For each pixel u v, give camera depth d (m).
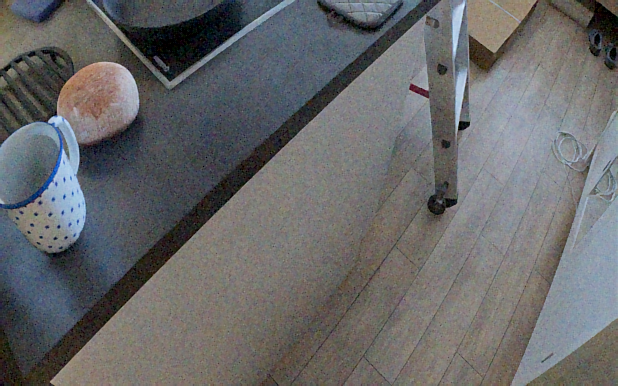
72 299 0.381
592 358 0.763
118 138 0.490
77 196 0.388
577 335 0.820
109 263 0.404
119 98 0.452
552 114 1.890
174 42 0.580
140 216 0.435
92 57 0.570
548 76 2.049
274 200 0.648
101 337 0.446
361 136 0.825
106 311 0.400
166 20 0.600
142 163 0.471
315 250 0.958
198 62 0.557
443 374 1.239
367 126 0.825
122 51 0.577
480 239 1.499
